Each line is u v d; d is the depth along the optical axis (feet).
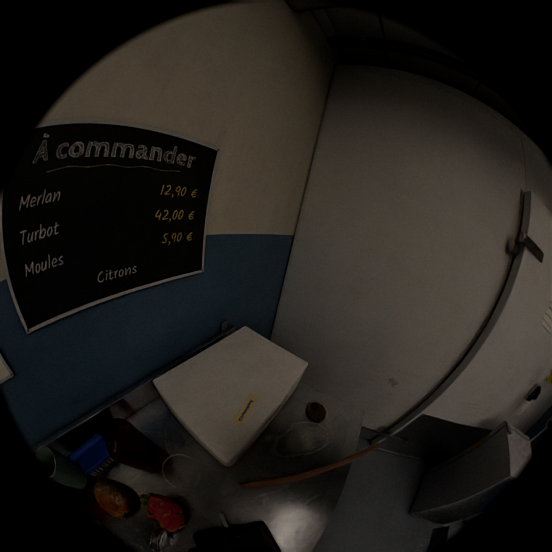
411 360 2.298
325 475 0.860
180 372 1.134
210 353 1.416
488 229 1.146
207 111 0.652
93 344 0.622
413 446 2.317
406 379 2.411
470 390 1.516
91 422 0.489
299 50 0.574
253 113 0.938
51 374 0.291
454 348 1.842
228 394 1.097
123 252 0.690
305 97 1.244
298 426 1.308
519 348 0.859
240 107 0.810
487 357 1.309
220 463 0.841
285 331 3.400
